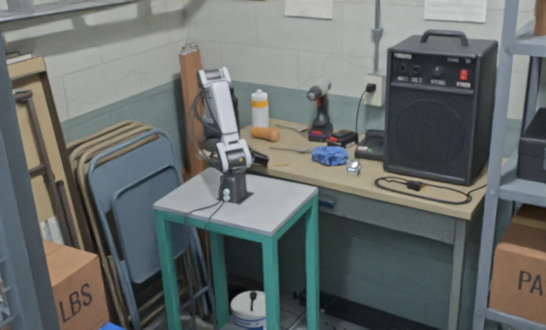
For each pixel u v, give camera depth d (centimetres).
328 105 259.7
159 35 275.0
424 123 205.1
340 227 277.7
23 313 96.7
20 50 217.9
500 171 181.9
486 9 212.1
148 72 273.2
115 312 256.6
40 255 103.3
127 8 256.4
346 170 216.7
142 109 274.0
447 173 207.5
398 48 200.3
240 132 262.4
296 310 294.7
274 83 271.0
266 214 186.9
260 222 182.4
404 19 229.2
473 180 209.0
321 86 238.8
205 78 198.3
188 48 273.0
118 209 238.5
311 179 217.1
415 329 258.1
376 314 268.4
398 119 209.4
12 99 93.8
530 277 189.4
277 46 263.7
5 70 92.0
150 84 275.5
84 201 235.4
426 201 196.2
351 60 246.8
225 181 193.1
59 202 213.8
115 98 259.4
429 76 199.2
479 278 197.5
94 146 253.3
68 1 222.9
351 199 214.3
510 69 170.6
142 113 274.5
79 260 153.1
